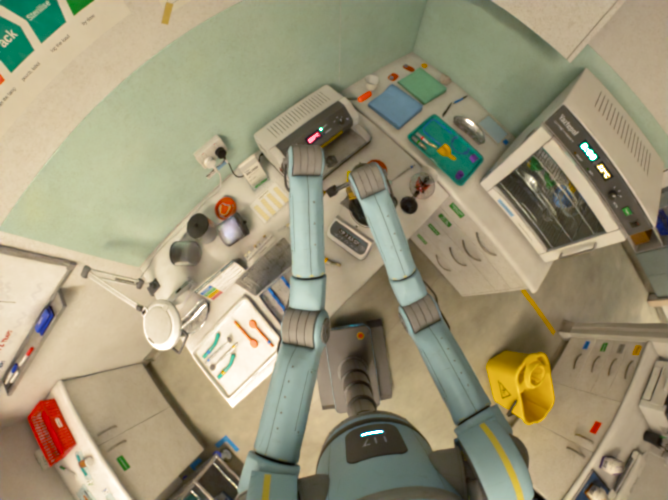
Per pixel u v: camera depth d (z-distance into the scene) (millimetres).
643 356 891
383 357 1578
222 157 804
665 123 438
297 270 521
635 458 714
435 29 959
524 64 766
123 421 984
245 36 536
